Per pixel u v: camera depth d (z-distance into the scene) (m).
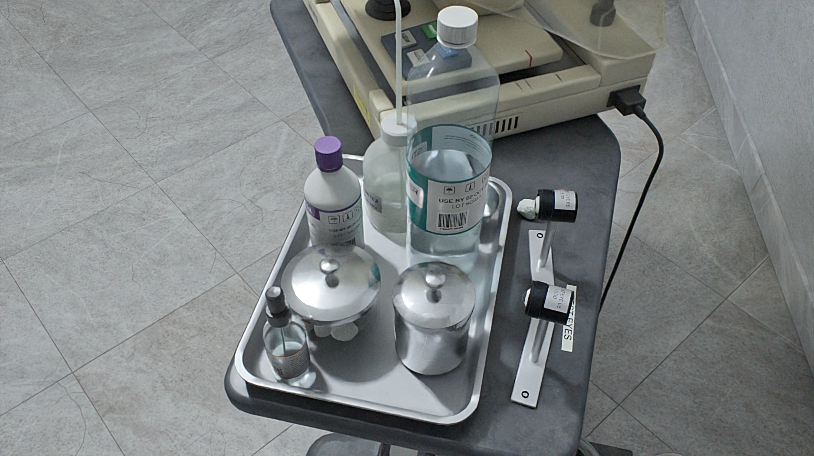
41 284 1.794
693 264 1.846
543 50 0.938
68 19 2.653
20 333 1.693
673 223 1.946
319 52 1.107
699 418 1.547
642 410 1.560
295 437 1.513
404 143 0.759
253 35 2.583
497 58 0.925
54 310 1.739
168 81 2.388
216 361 1.642
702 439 1.514
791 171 1.804
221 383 1.602
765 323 1.719
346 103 1.019
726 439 1.514
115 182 2.051
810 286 1.673
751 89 2.072
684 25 2.637
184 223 1.940
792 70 1.832
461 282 0.669
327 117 0.997
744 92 2.120
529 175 0.916
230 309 1.743
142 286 1.791
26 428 1.526
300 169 2.091
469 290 0.665
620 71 0.944
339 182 0.717
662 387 1.599
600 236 0.844
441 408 0.688
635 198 2.012
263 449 1.495
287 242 0.799
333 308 0.680
